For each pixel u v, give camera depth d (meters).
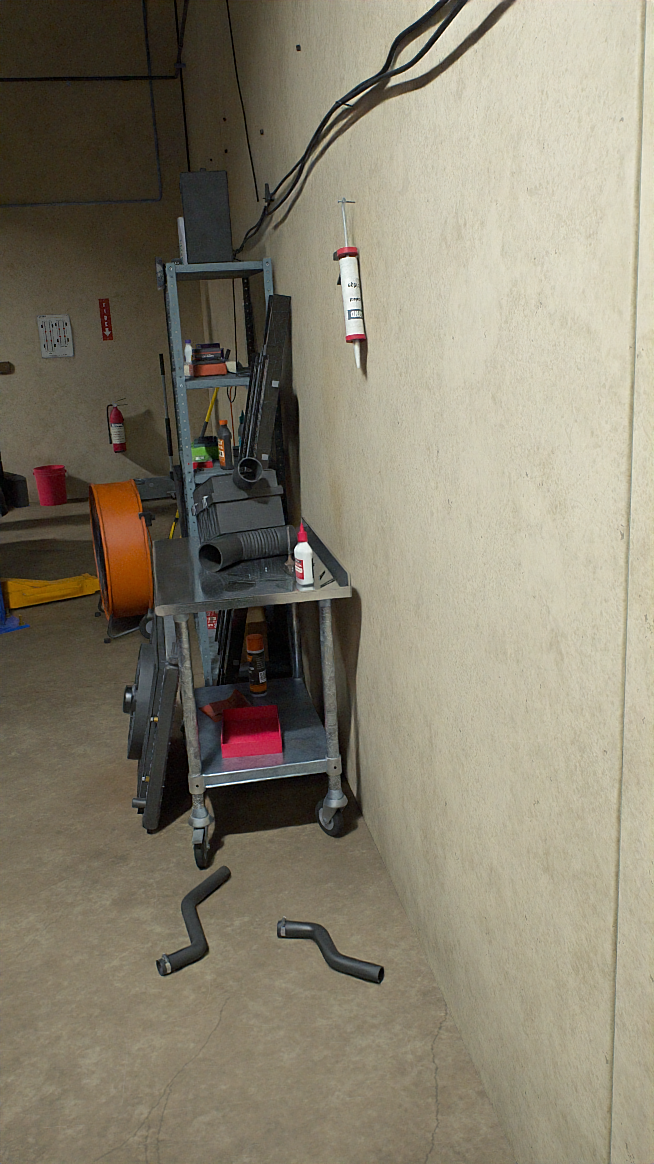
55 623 5.769
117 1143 2.092
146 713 3.441
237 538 3.275
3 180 9.037
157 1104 2.190
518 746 1.735
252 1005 2.488
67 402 9.643
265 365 3.821
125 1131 2.122
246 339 5.155
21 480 6.474
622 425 1.230
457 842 2.203
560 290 1.372
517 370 1.562
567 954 1.599
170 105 9.137
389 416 2.438
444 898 2.371
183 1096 2.209
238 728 3.428
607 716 1.359
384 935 2.736
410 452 2.271
